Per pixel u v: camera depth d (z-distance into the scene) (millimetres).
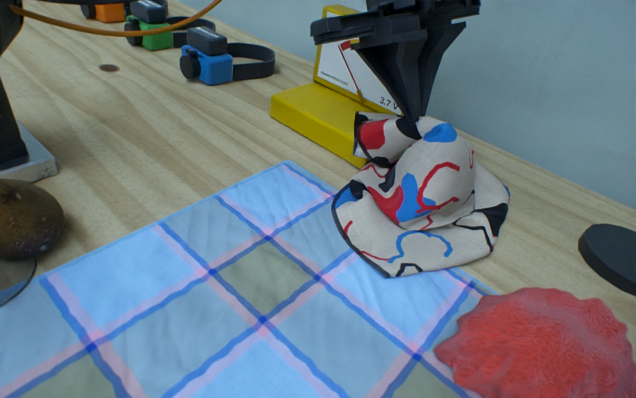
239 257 291
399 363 242
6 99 304
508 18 452
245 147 411
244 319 251
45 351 218
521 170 453
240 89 520
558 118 456
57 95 443
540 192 421
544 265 331
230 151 401
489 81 491
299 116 434
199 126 432
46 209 260
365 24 301
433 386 233
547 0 422
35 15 290
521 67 461
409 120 347
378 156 376
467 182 335
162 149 388
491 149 484
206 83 513
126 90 475
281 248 303
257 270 284
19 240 240
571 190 433
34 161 318
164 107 455
